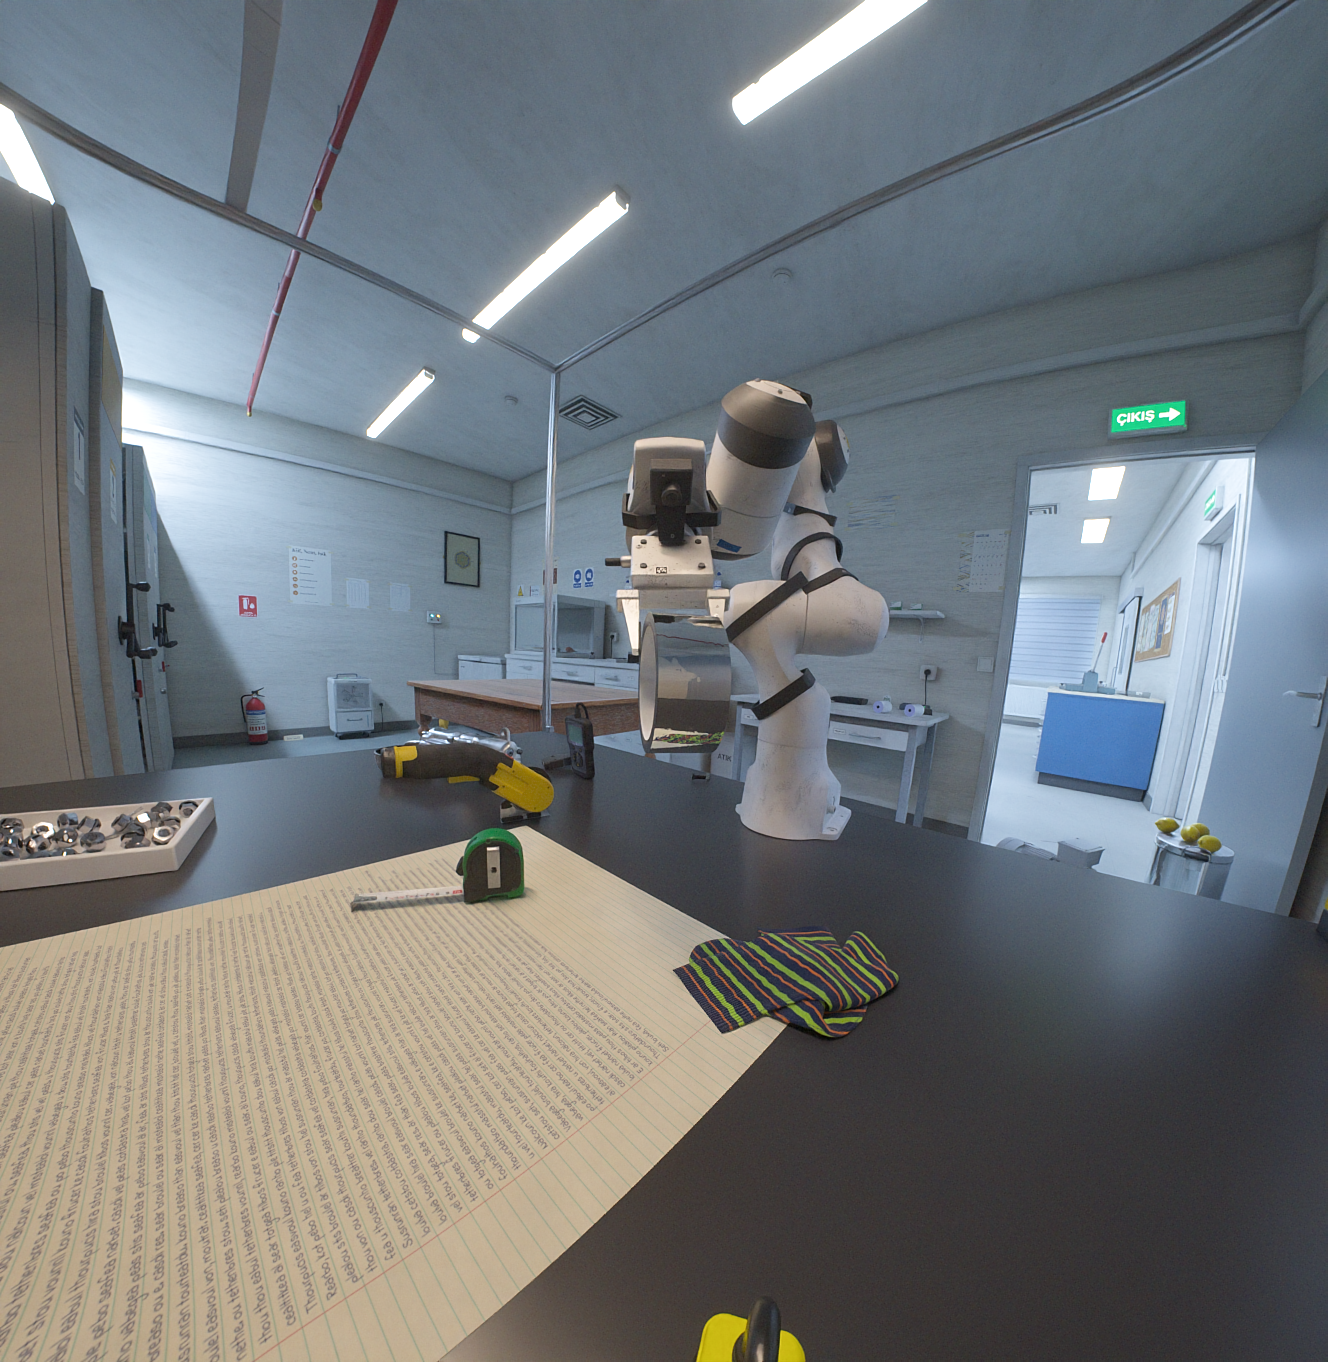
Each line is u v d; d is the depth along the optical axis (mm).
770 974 381
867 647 673
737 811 805
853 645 669
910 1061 299
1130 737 3639
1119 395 1945
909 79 1213
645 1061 295
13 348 835
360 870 517
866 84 1249
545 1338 150
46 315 862
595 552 4627
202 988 309
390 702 4915
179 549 3416
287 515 3958
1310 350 1426
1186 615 3161
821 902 516
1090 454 2055
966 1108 261
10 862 376
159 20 1078
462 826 671
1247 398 1622
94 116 1293
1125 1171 210
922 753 2760
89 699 1105
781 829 699
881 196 680
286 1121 225
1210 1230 173
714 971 384
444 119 1423
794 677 678
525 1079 274
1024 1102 262
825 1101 269
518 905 475
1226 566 2854
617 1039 312
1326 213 1335
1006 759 5300
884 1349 147
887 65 1182
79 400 1030
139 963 321
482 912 456
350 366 3079
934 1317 157
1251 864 1344
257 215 1761
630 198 1782
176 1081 233
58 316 877
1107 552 6407
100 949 326
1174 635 3467
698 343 2809
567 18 1117
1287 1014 310
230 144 1426
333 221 1848
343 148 1500
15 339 835
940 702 2668
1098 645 8039
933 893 543
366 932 405
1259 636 1527
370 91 1300
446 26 1127
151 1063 240
